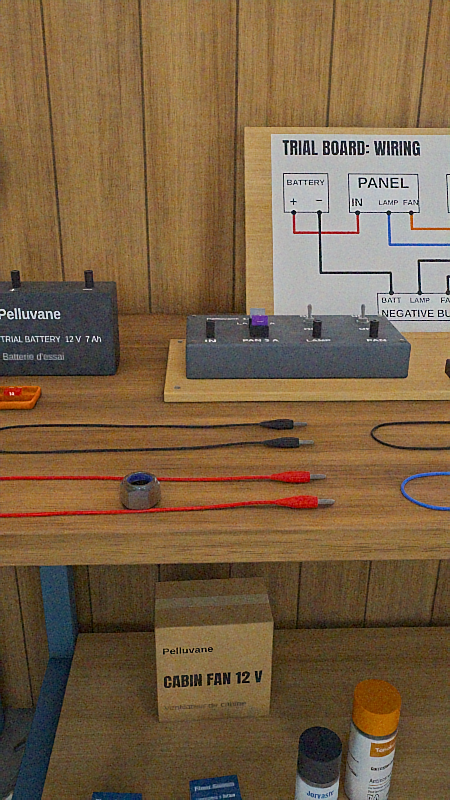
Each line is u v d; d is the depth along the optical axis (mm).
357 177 1030
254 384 825
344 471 653
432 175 1034
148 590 1392
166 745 1130
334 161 1031
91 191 1093
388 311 1013
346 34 1020
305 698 1222
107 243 1125
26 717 1477
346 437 721
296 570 1387
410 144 1037
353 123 1068
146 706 1203
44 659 1450
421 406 798
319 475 632
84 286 870
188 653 1117
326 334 860
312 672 1279
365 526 567
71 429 734
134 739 1140
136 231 1119
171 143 1070
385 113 1064
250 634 1114
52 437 716
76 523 568
